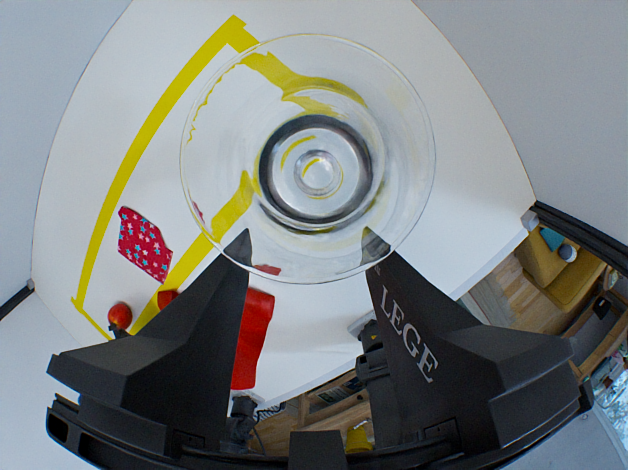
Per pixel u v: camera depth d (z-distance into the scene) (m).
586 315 1.402
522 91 0.229
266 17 0.276
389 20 0.276
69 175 0.355
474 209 0.387
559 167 0.254
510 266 1.378
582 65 0.106
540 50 0.147
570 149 0.207
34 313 0.452
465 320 0.057
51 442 0.230
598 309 1.267
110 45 0.263
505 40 0.184
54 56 0.176
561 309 0.848
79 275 0.451
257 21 0.278
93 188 0.369
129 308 0.479
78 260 0.434
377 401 0.278
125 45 0.269
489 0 0.149
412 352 0.064
